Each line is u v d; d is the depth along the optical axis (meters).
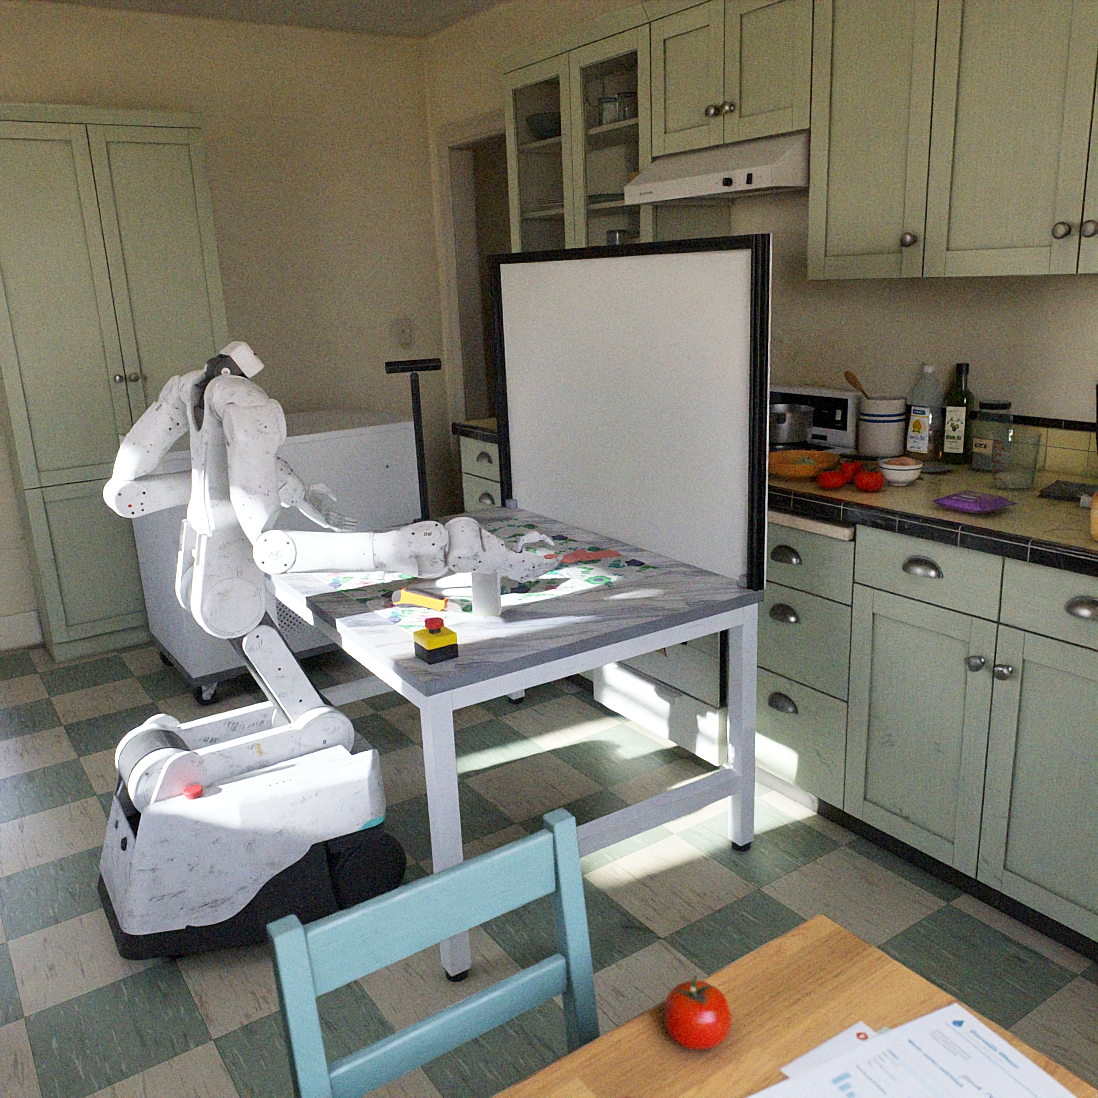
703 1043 0.900
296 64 4.392
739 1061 0.902
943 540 2.075
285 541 1.946
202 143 3.918
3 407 3.873
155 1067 1.914
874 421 2.754
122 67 4.016
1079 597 1.886
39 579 3.952
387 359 4.916
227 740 2.408
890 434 2.751
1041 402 2.518
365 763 2.278
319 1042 0.963
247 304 4.482
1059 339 2.449
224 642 3.502
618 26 3.050
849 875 2.415
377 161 4.687
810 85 2.517
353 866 2.302
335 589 2.502
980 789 2.153
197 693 3.531
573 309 2.815
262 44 4.296
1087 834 1.974
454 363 4.999
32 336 3.728
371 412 4.034
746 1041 0.925
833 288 2.988
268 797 2.171
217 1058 1.929
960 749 2.187
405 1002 2.056
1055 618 1.937
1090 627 1.881
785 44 2.566
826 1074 0.880
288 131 4.431
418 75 4.714
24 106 3.536
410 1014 2.022
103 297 3.830
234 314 4.459
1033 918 2.189
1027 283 2.491
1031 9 2.039
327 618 2.336
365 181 4.673
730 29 2.698
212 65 4.202
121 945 2.150
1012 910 2.231
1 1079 1.901
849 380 2.725
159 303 3.955
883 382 2.902
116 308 3.863
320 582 2.566
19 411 3.747
